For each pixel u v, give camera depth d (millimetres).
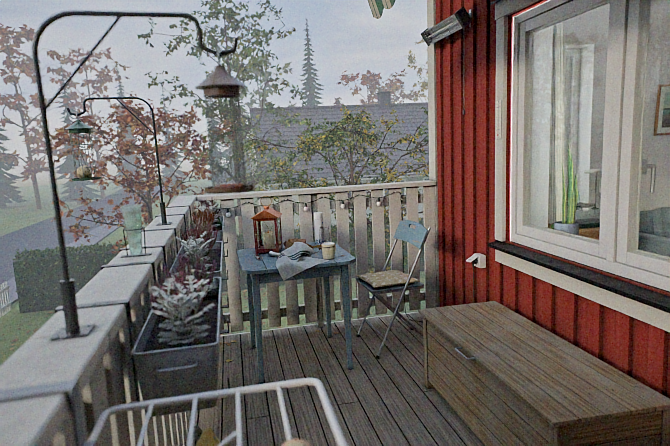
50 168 885
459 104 3483
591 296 2346
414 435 2468
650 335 2038
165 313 1135
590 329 2372
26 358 832
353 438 2467
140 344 1130
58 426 666
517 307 2999
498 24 2928
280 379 3121
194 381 1085
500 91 2956
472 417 2380
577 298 2474
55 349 863
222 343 3745
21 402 684
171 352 1060
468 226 3489
